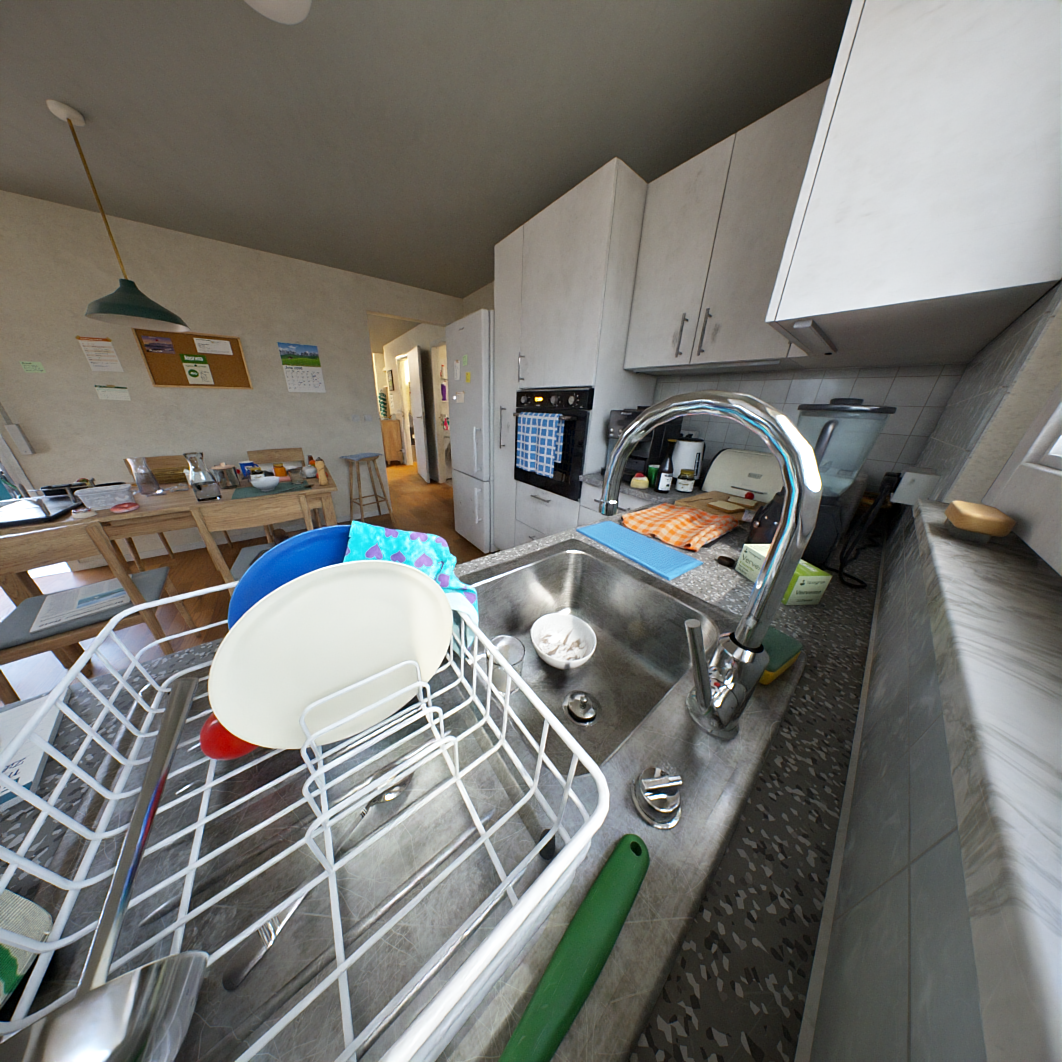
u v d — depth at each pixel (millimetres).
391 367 5734
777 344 984
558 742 467
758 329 1016
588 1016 157
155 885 199
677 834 233
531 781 251
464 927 175
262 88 1012
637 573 625
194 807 241
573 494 1603
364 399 2921
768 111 1043
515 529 2186
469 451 2337
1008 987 66
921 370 941
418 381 4249
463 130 1177
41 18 805
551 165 1346
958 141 402
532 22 822
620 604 647
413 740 304
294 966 172
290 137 1212
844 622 488
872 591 580
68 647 1220
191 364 2125
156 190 1516
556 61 920
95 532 935
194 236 1945
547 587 709
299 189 1524
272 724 235
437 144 1246
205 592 332
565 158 1303
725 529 805
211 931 182
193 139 1215
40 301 1670
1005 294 419
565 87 999
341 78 981
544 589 704
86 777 209
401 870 214
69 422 1875
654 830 235
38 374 1745
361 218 1776
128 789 245
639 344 1377
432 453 4826
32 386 1745
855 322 586
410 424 6181
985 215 398
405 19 820
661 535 790
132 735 286
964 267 421
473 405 2142
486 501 2322
